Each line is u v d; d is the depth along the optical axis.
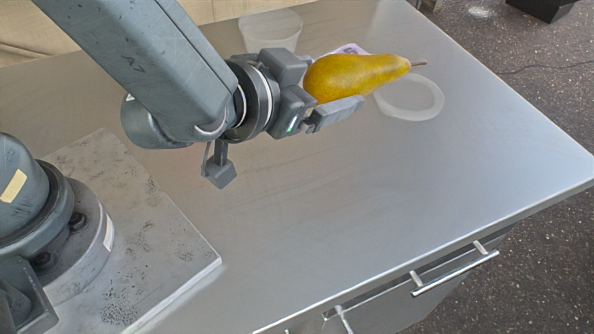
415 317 1.058
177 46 0.197
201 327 0.417
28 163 0.350
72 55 0.709
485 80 0.701
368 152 0.583
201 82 0.209
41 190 0.363
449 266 0.742
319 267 0.464
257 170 0.554
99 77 0.673
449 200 0.532
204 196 0.523
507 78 2.066
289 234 0.491
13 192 0.332
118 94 0.647
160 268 0.441
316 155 0.576
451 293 1.313
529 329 1.246
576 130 1.832
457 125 0.626
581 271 1.378
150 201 0.497
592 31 2.386
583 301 1.310
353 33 0.784
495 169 0.570
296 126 0.352
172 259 0.448
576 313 1.283
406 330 1.232
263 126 0.314
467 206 0.527
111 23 0.176
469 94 0.675
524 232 1.472
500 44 2.266
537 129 0.626
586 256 1.416
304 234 0.492
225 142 0.329
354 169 0.561
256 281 0.451
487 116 0.641
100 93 0.647
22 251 0.354
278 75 0.325
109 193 0.503
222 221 0.500
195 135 0.236
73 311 0.408
